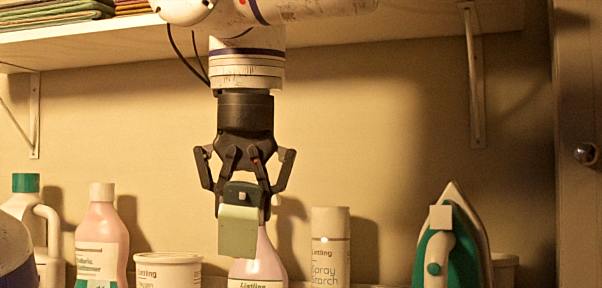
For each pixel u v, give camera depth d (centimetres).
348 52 127.5
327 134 128.5
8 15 133.5
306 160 130.1
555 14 98.4
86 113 152.8
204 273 138.2
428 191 119.7
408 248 120.7
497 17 105.1
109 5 130.2
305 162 130.2
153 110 145.3
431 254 87.3
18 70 157.8
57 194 155.1
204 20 80.6
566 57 97.4
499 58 115.3
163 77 144.7
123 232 137.4
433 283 86.3
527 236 111.7
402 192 121.7
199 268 128.4
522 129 113.0
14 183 146.7
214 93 99.2
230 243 94.3
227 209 89.6
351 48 127.3
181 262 124.9
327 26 114.1
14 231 48.4
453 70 118.8
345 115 127.2
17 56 141.4
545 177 110.9
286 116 132.3
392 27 113.8
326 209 117.7
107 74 150.9
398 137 122.6
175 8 80.7
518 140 113.2
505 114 114.4
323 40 124.7
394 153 122.8
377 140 124.3
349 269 118.3
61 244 153.9
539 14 112.5
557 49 98.2
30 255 49.1
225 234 93.0
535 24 112.7
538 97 112.0
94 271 137.5
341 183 126.8
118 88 149.4
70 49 134.5
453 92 118.6
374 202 123.9
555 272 108.5
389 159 123.1
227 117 93.5
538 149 111.6
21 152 160.2
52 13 128.7
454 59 118.8
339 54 128.3
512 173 113.4
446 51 119.5
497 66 115.4
